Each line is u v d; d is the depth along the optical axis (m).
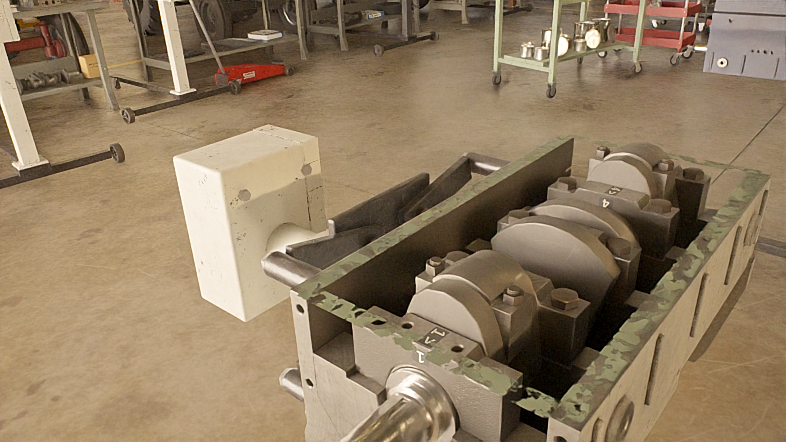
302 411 1.903
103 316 2.406
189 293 2.532
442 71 5.890
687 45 5.923
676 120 4.305
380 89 5.370
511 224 0.583
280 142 0.874
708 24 6.974
